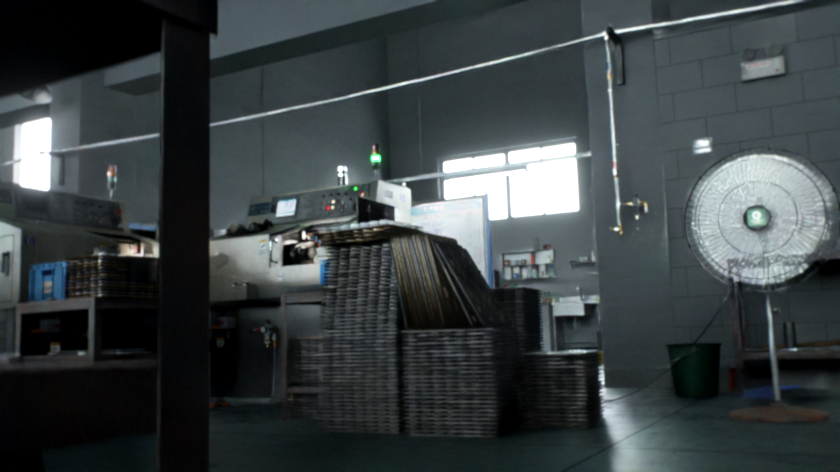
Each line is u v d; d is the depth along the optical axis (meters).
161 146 0.462
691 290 5.204
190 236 0.474
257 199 5.577
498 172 10.592
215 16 0.507
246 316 5.020
